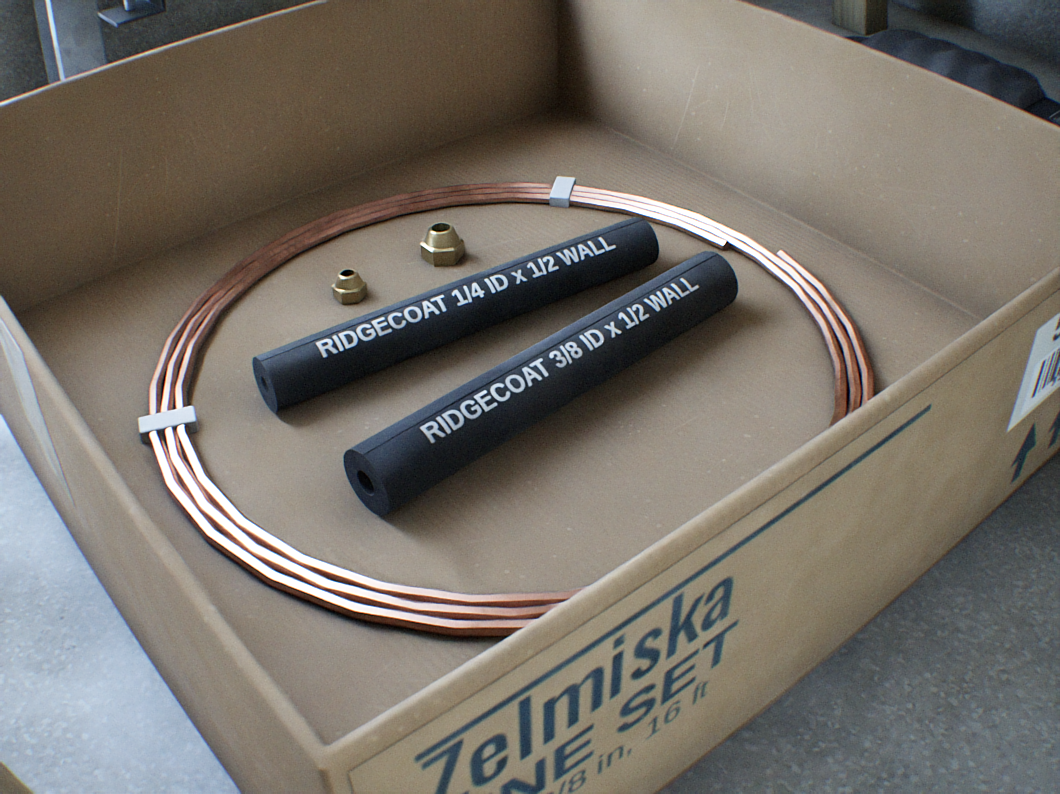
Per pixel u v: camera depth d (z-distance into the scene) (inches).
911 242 22.75
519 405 18.60
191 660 11.95
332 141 26.27
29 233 22.16
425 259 23.84
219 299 22.60
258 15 35.60
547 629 9.98
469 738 9.99
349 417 19.81
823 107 23.10
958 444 14.78
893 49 28.81
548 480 18.46
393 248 24.38
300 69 24.65
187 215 24.64
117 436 19.46
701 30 24.95
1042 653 15.46
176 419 19.39
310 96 25.21
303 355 19.57
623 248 22.58
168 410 19.67
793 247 24.28
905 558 15.61
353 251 24.32
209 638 10.26
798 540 12.59
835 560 13.71
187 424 19.36
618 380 20.55
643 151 28.06
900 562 15.55
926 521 15.44
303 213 25.77
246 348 21.52
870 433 12.48
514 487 18.34
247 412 19.96
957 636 15.83
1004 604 16.27
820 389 20.27
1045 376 16.18
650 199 25.51
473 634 15.76
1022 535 17.43
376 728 9.09
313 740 8.98
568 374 19.21
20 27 30.26
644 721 12.33
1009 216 20.42
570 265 22.01
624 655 11.14
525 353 19.28
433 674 15.34
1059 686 14.94
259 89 24.22
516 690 10.09
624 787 12.98
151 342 21.76
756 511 11.47
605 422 19.61
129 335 21.98
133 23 32.76
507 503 18.05
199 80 23.09
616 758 12.37
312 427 19.60
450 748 9.86
